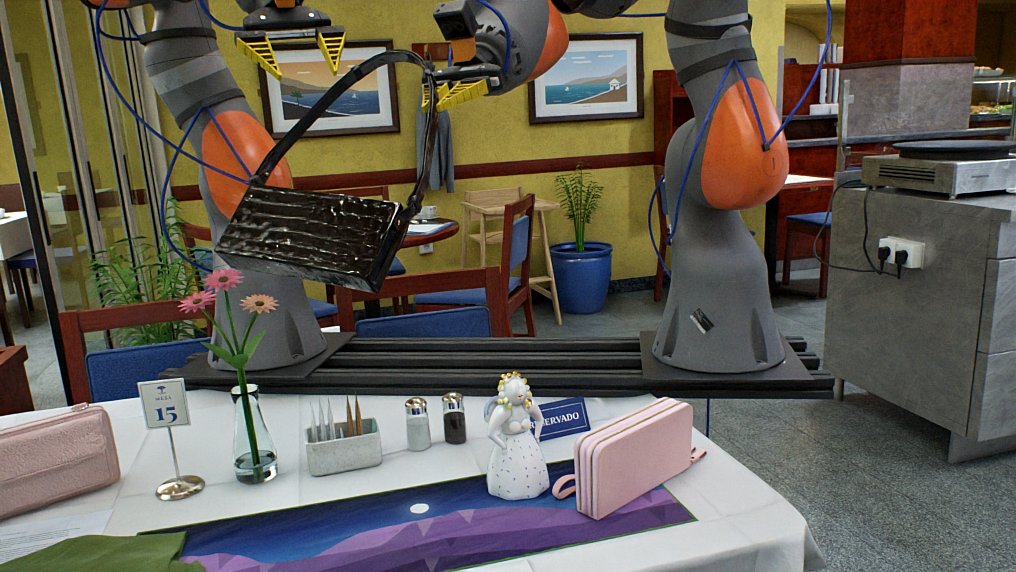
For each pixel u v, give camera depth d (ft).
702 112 3.945
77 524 3.220
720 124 3.877
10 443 3.230
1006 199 7.811
